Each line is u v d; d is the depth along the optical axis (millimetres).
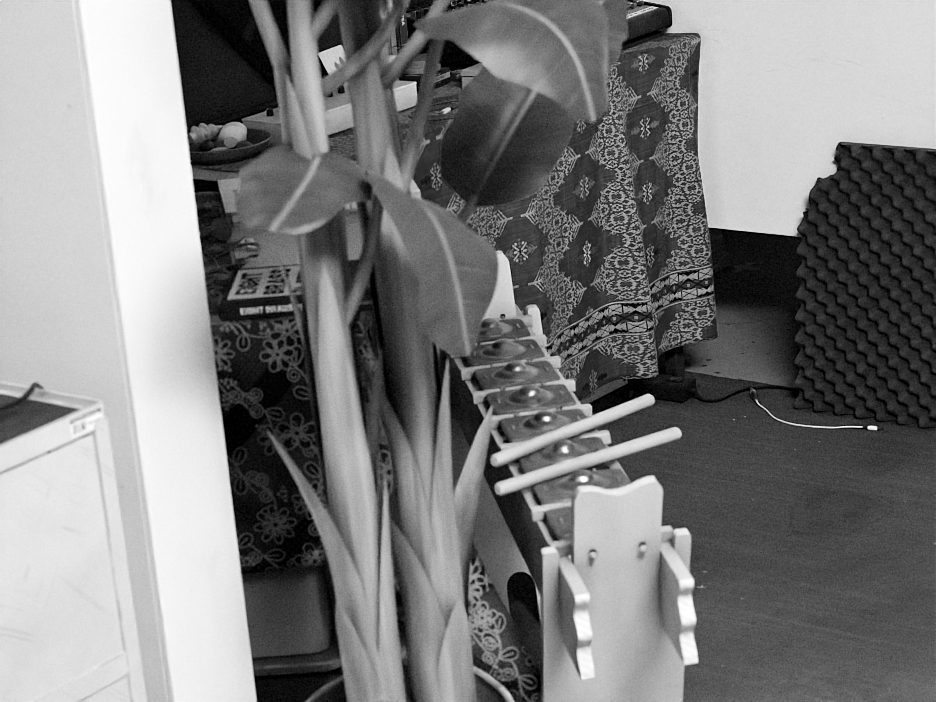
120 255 2855
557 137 2889
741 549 4200
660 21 4821
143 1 2835
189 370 2974
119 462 2954
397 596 3270
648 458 4664
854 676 3693
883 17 4592
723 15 4806
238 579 3094
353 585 2834
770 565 4123
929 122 4599
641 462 4645
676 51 4778
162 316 2924
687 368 5175
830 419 4786
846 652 3775
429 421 2871
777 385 5012
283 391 3244
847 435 4692
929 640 3791
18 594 2794
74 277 2903
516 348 3806
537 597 3978
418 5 4815
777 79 4774
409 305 2825
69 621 2866
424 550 2905
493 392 3628
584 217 4596
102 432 2866
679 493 4476
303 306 2802
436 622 2925
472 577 3220
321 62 4499
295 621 3389
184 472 2988
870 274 4706
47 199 2890
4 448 2745
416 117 2737
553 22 2581
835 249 4754
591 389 4705
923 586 3988
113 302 2874
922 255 4631
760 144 4843
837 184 4736
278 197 2611
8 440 2789
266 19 2740
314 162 2691
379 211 2711
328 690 3072
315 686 3408
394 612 2872
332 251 2730
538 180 2894
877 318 4714
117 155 2831
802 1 4688
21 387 2946
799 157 4797
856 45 4645
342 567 2828
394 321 2830
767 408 4879
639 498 2977
